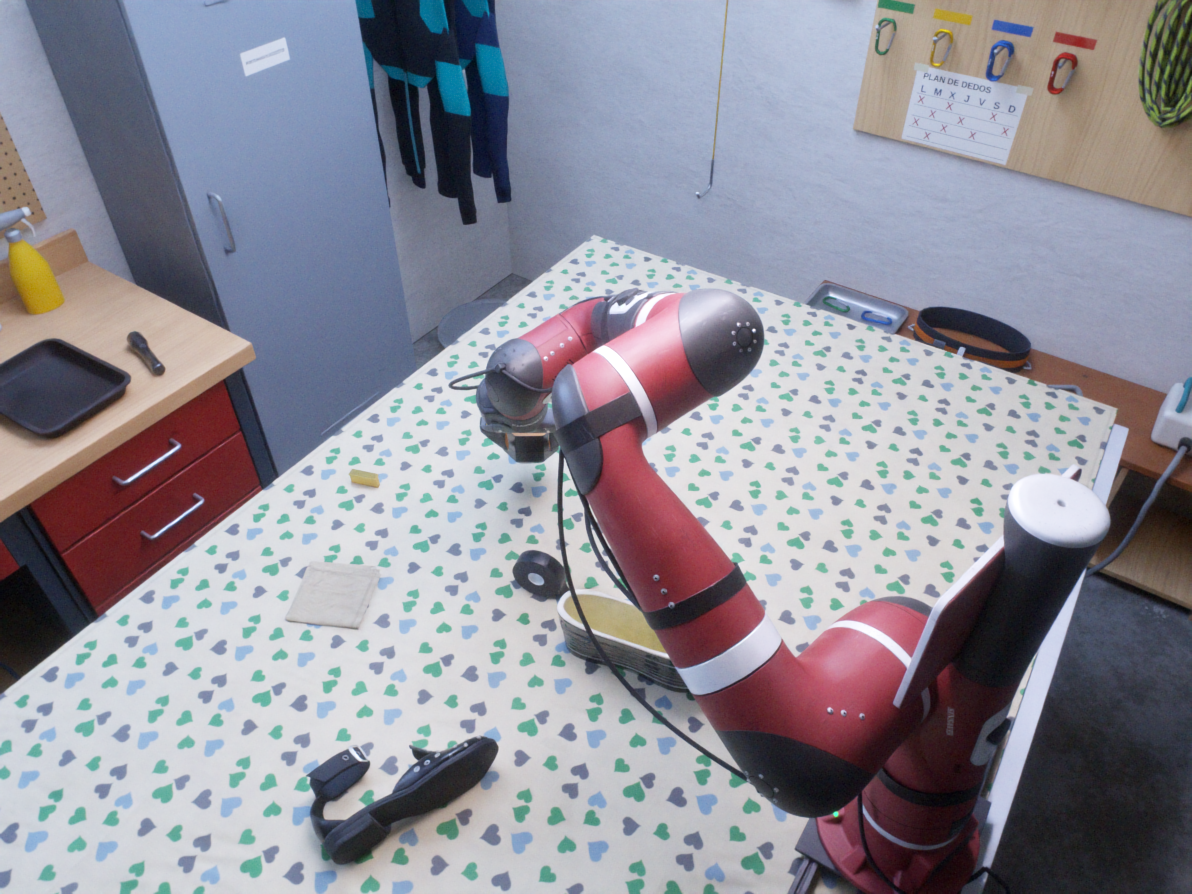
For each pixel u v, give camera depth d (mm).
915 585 1487
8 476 1664
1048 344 2681
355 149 2349
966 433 1769
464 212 2689
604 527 873
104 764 1249
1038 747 2229
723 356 867
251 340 2306
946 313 2739
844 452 1728
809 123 2718
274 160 2148
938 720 934
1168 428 2332
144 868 1142
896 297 2888
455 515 1606
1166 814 2095
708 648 841
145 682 1349
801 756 838
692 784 1231
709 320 867
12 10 1893
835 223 2862
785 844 1169
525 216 3638
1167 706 2311
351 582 1487
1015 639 812
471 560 1529
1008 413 1814
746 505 1624
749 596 866
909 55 2421
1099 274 2479
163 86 1842
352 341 2627
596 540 1562
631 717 1308
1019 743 1277
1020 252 2573
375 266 2585
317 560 1528
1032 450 1732
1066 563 737
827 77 2605
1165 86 2030
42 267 2017
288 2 2009
